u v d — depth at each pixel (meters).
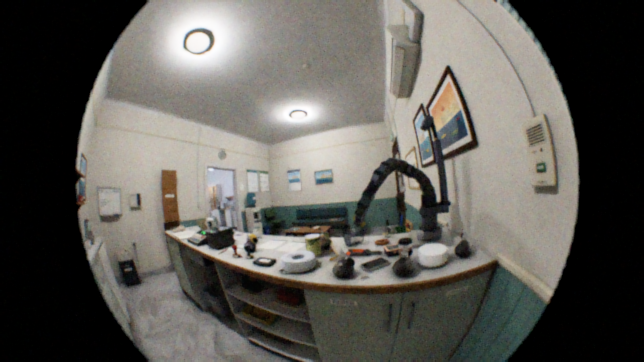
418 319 0.408
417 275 0.461
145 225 1.337
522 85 0.114
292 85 2.326
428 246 0.564
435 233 0.709
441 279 0.385
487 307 0.254
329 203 4.650
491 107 0.323
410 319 0.391
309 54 1.665
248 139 4.387
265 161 5.197
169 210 1.857
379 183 0.715
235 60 1.447
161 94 1.290
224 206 6.686
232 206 6.131
